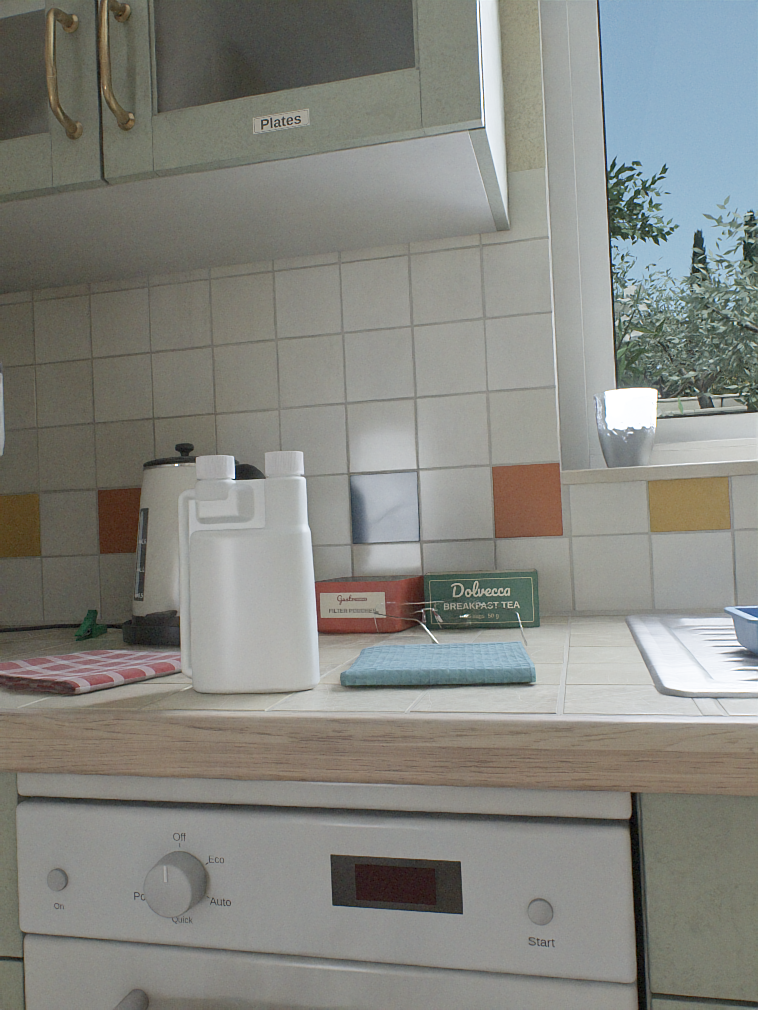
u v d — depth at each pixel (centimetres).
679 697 57.2
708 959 53.2
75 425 129.5
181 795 60.9
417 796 56.7
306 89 86.8
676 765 50.0
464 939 55.2
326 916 57.5
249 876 58.9
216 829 59.5
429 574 108.6
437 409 115.7
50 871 62.3
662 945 53.9
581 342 123.6
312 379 120.1
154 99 91.4
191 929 59.9
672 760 50.1
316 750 55.4
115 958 61.8
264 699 62.6
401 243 116.9
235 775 56.8
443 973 56.1
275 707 59.7
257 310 122.3
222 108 89.1
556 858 53.9
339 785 58.0
